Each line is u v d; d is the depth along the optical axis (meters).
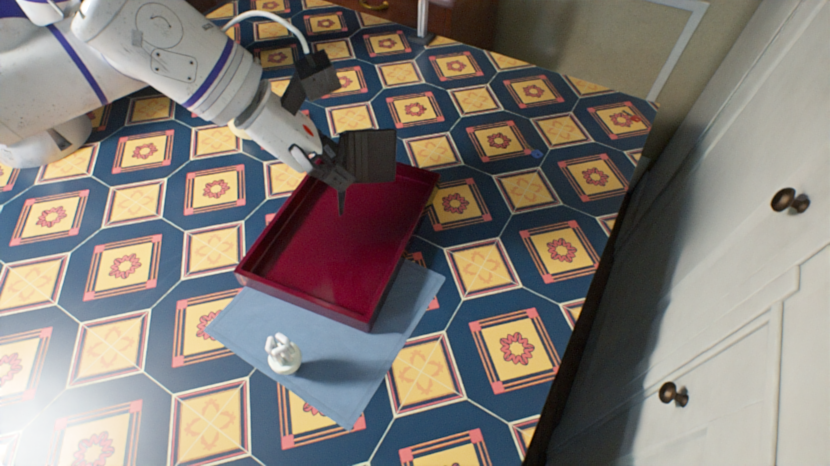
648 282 1.066
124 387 0.637
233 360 0.661
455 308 0.715
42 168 0.915
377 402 0.624
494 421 0.608
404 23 1.371
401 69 1.141
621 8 1.434
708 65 1.420
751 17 1.277
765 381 0.451
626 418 0.791
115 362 0.659
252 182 0.890
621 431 0.786
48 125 0.509
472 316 0.707
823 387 0.372
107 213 0.840
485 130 0.991
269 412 0.615
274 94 0.569
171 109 1.038
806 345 0.416
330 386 0.637
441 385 0.639
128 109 1.037
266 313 0.709
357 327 0.677
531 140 0.970
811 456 0.352
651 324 0.896
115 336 0.685
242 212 0.841
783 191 0.535
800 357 0.417
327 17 1.311
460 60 1.168
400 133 0.984
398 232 0.794
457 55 1.183
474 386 0.638
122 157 0.936
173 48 0.443
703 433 0.535
